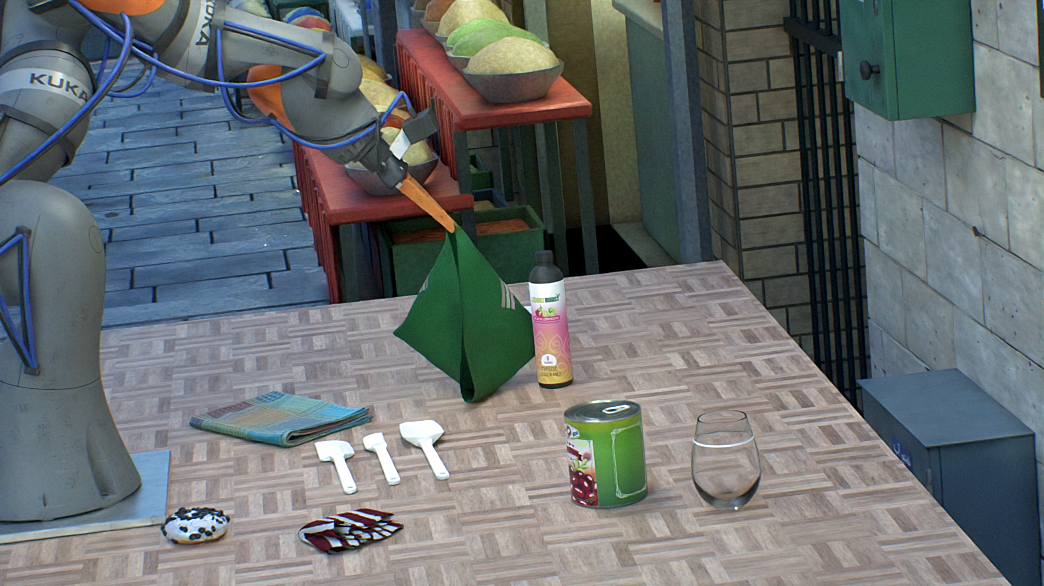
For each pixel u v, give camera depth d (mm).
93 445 3570
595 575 3158
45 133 3588
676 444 3655
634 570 3163
